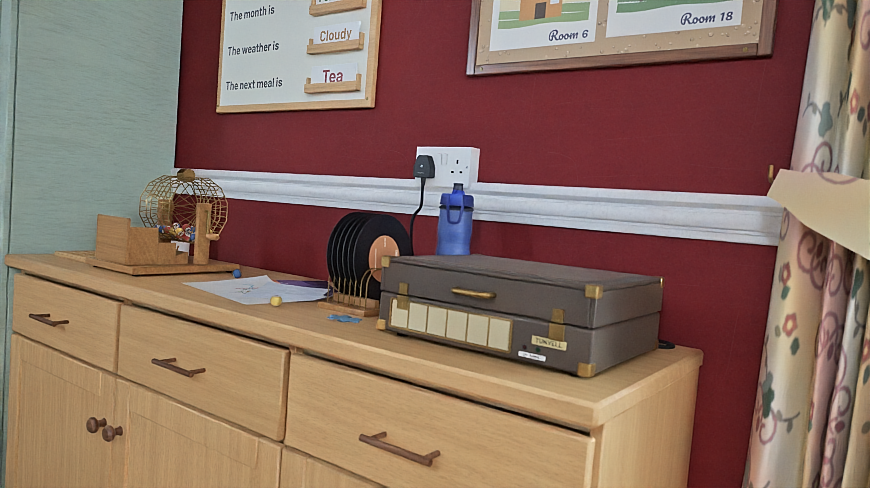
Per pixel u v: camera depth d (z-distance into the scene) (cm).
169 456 128.3
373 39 155.5
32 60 170.5
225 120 192.6
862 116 92.0
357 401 97.3
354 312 118.1
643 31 117.8
